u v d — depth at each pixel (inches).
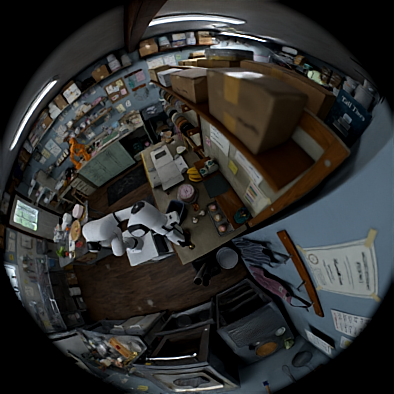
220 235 37.48
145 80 60.56
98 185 90.02
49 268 33.57
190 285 60.19
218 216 37.00
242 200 32.07
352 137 9.17
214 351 15.79
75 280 56.52
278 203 17.11
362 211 3.41
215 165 34.43
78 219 44.90
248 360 13.52
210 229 38.78
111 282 61.18
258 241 27.05
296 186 12.11
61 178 64.19
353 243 4.29
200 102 14.08
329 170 6.94
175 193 45.30
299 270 13.06
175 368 8.76
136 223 17.32
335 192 5.80
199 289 58.77
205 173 35.91
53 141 43.94
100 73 31.67
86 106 45.30
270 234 19.83
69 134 53.42
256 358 13.39
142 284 61.25
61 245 39.45
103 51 17.31
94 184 93.93
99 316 45.70
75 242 40.04
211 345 17.83
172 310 53.38
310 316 10.57
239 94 6.66
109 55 24.98
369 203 2.71
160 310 53.35
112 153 76.44
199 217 40.76
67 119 43.23
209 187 34.98
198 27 26.41
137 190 90.09
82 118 53.21
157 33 25.15
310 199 11.36
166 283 61.37
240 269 61.42
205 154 42.33
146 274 64.13
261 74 6.42
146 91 69.28
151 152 55.98
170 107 38.39
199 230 38.99
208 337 20.92
